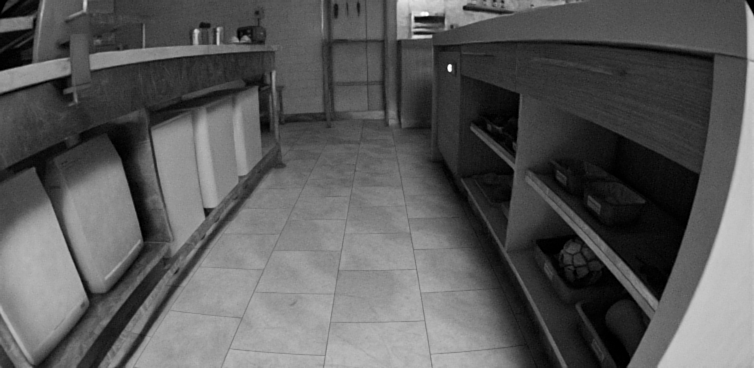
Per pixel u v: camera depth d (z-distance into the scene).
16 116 0.427
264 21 3.802
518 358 0.931
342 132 3.645
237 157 2.137
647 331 0.396
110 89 0.748
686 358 0.357
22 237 0.534
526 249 1.230
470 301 1.199
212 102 1.632
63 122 0.580
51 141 0.544
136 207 1.084
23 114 0.447
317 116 4.251
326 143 3.245
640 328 0.687
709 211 0.292
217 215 1.510
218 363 0.924
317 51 3.957
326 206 1.968
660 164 0.848
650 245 0.664
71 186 0.720
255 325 1.095
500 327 1.064
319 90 4.133
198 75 1.275
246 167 2.188
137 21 0.844
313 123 4.148
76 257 0.770
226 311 1.151
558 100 0.756
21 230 0.533
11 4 0.438
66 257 0.689
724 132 0.259
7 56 0.518
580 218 0.772
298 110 4.221
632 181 1.003
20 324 0.487
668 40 0.332
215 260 1.456
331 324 1.113
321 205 1.982
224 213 1.902
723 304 0.320
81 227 0.750
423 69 3.493
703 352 0.358
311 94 4.150
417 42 3.371
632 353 0.662
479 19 3.785
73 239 0.751
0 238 0.464
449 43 1.822
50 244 0.628
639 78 0.449
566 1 0.661
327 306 1.198
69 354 0.589
